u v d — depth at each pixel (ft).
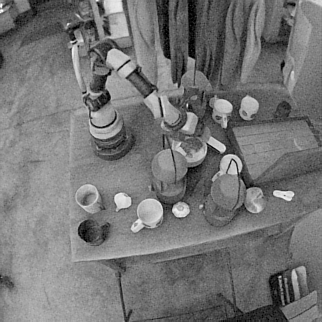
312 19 3.240
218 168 2.927
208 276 4.763
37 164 6.562
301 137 2.950
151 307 4.585
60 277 5.047
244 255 4.860
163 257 4.517
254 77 7.365
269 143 3.003
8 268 5.202
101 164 3.292
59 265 5.185
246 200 2.660
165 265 4.991
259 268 4.662
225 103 3.307
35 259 5.287
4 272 5.153
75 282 4.973
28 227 5.696
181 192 2.718
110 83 7.763
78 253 2.758
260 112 3.448
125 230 2.841
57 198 5.996
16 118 7.618
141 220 2.608
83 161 3.347
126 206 2.866
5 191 6.273
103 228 2.797
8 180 6.436
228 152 3.175
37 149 6.817
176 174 2.184
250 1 2.528
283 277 3.774
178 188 2.679
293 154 1.833
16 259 5.310
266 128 3.120
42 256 5.313
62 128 7.066
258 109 3.479
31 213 5.871
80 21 2.567
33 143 6.949
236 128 3.163
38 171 6.447
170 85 7.422
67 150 6.655
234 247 4.979
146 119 3.570
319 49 3.874
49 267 5.175
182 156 2.416
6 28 11.743
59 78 8.308
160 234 2.776
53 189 6.129
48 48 9.688
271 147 2.935
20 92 8.316
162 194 2.704
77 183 3.197
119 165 3.255
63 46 9.523
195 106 3.206
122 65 1.730
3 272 5.153
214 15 2.621
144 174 3.155
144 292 4.758
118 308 4.632
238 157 3.021
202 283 4.709
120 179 3.158
